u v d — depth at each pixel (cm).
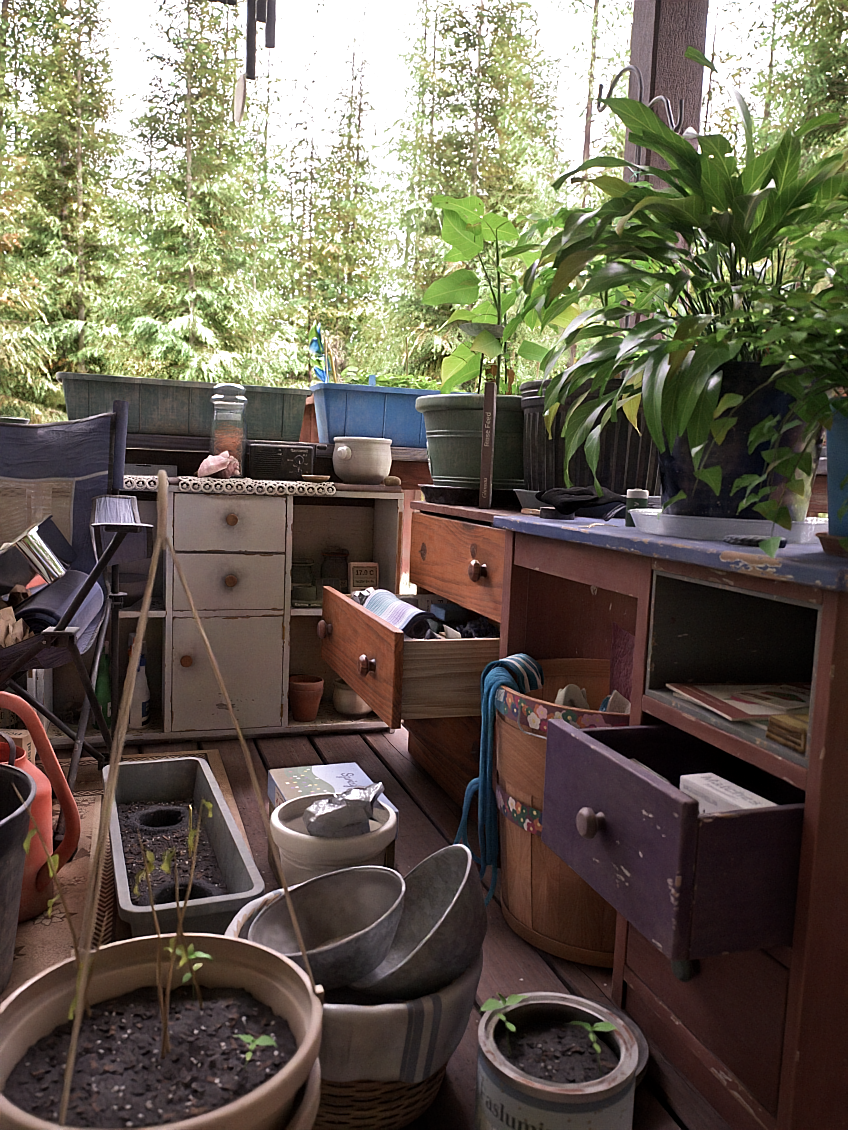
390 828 127.1
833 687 86.1
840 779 87.6
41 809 138.2
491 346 210.8
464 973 99.4
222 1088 76.7
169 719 226.9
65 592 179.3
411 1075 93.6
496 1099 84.6
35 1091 76.1
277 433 252.2
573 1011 94.8
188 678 227.2
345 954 96.4
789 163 111.1
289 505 230.3
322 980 98.4
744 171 117.2
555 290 106.3
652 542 112.2
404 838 176.6
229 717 231.7
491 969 131.1
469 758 186.6
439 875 113.1
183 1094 76.4
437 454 210.8
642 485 172.1
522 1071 86.5
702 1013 104.8
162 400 240.1
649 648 116.5
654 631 116.1
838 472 96.6
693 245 2038.9
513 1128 83.2
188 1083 77.5
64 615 154.4
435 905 112.6
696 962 105.4
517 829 137.3
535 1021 96.7
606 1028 86.4
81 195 1967.0
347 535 261.2
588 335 132.5
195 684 228.0
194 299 1683.0
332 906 112.8
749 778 120.7
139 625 77.4
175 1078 78.0
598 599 166.2
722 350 103.5
